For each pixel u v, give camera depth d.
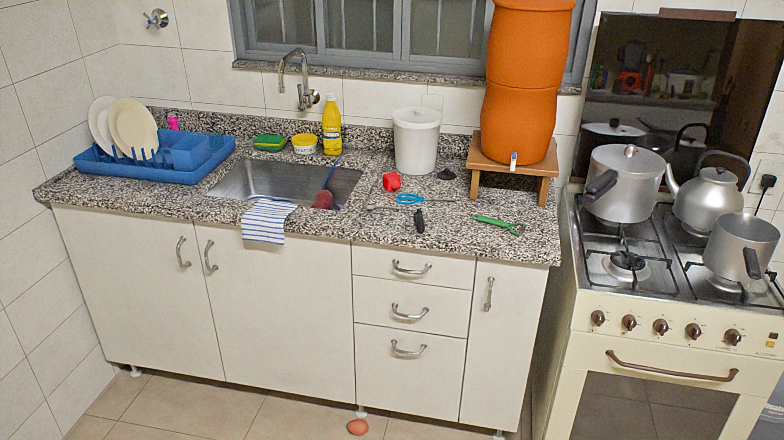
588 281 1.391
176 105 2.101
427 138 1.774
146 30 1.969
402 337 1.744
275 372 1.952
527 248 1.481
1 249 1.626
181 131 2.015
